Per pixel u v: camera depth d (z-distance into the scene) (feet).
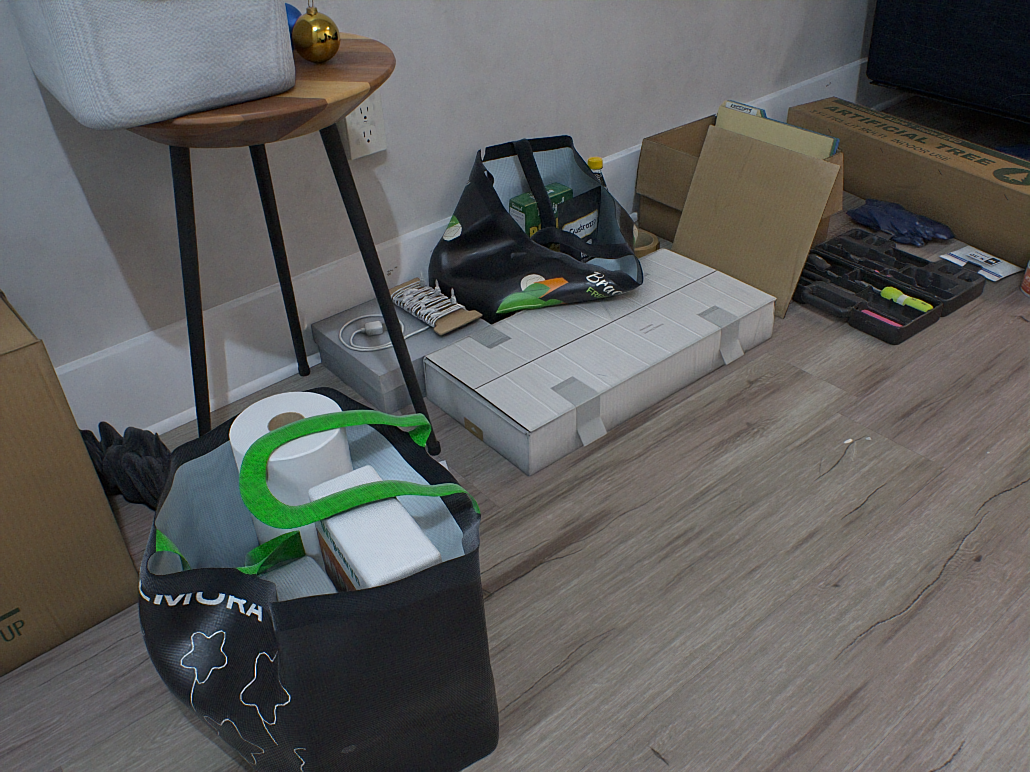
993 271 5.777
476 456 4.465
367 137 4.794
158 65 2.902
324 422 3.198
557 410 4.291
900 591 3.652
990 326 5.281
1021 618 3.518
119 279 4.312
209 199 4.447
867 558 3.808
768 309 5.107
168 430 4.732
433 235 5.429
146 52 2.863
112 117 2.902
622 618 3.591
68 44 2.750
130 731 3.248
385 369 4.642
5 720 3.306
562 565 3.839
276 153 4.585
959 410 4.628
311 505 2.875
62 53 2.781
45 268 4.060
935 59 6.999
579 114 5.936
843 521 3.995
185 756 3.157
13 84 3.667
